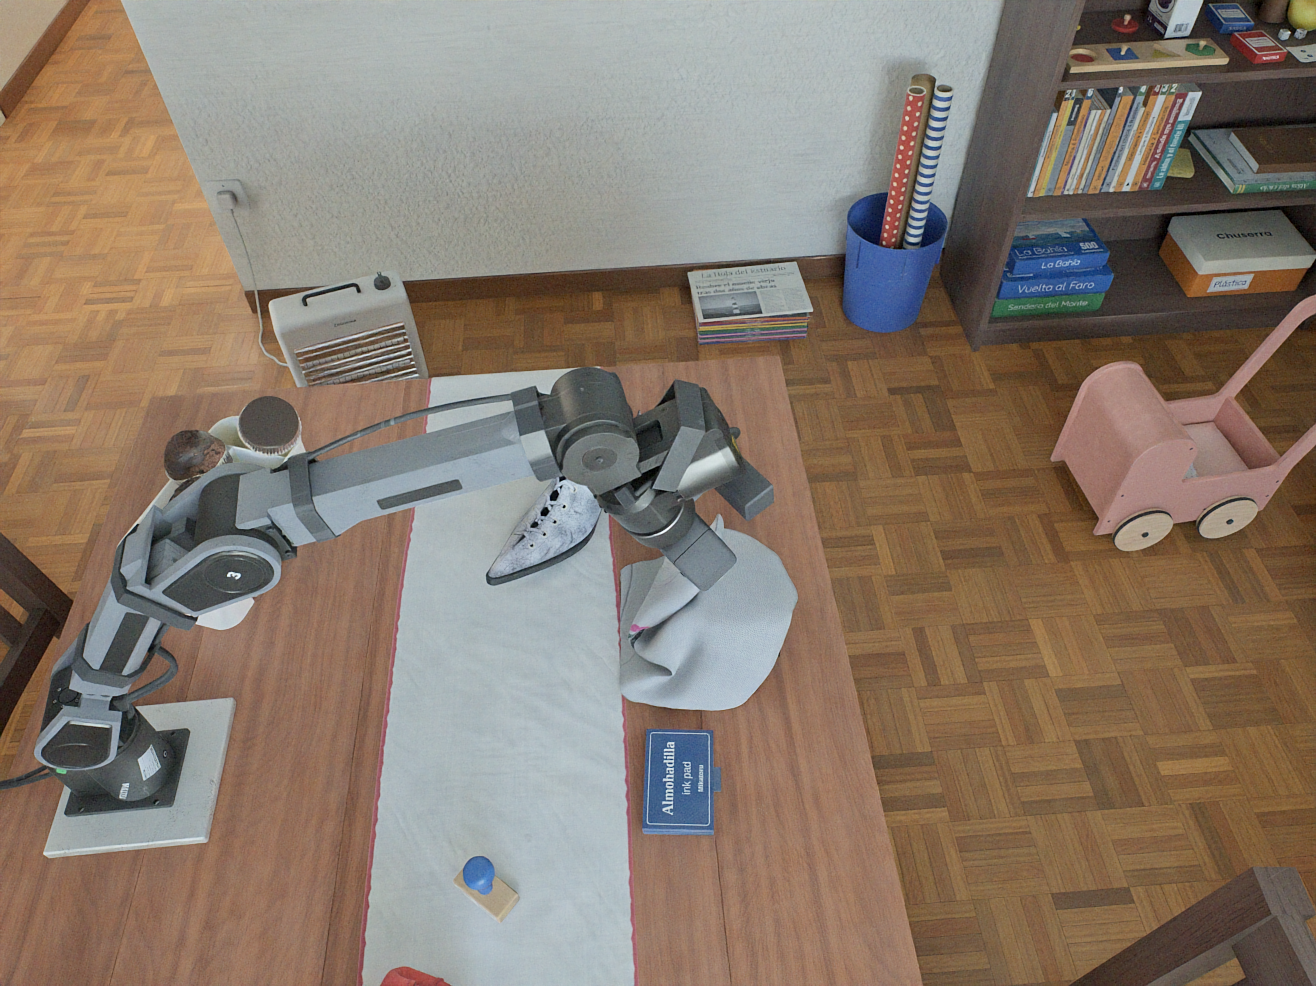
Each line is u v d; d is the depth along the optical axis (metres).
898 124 2.339
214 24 2.053
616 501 0.760
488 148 2.310
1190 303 2.419
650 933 0.857
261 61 2.118
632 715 0.994
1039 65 1.968
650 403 1.285
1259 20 2.078
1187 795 1.701
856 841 0.906
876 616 1.952
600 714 0.994
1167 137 2.113
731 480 0.806
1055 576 2.005
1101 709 1.810
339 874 0.897
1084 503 2.128
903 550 2.057
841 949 0.845
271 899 0.883
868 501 2.145
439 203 2.412
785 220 2.521
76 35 3.712
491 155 2.324
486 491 1.192
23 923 0.875
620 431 0.690
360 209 2.409
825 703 0.998
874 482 2.180
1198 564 2.017
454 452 0.701
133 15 2.028
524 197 2.416
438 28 2.092
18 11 3.434
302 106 2.201
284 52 2.107
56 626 1.336
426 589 1.099
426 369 2.389
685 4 2.090
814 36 2.163
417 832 0.920
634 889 0.882
